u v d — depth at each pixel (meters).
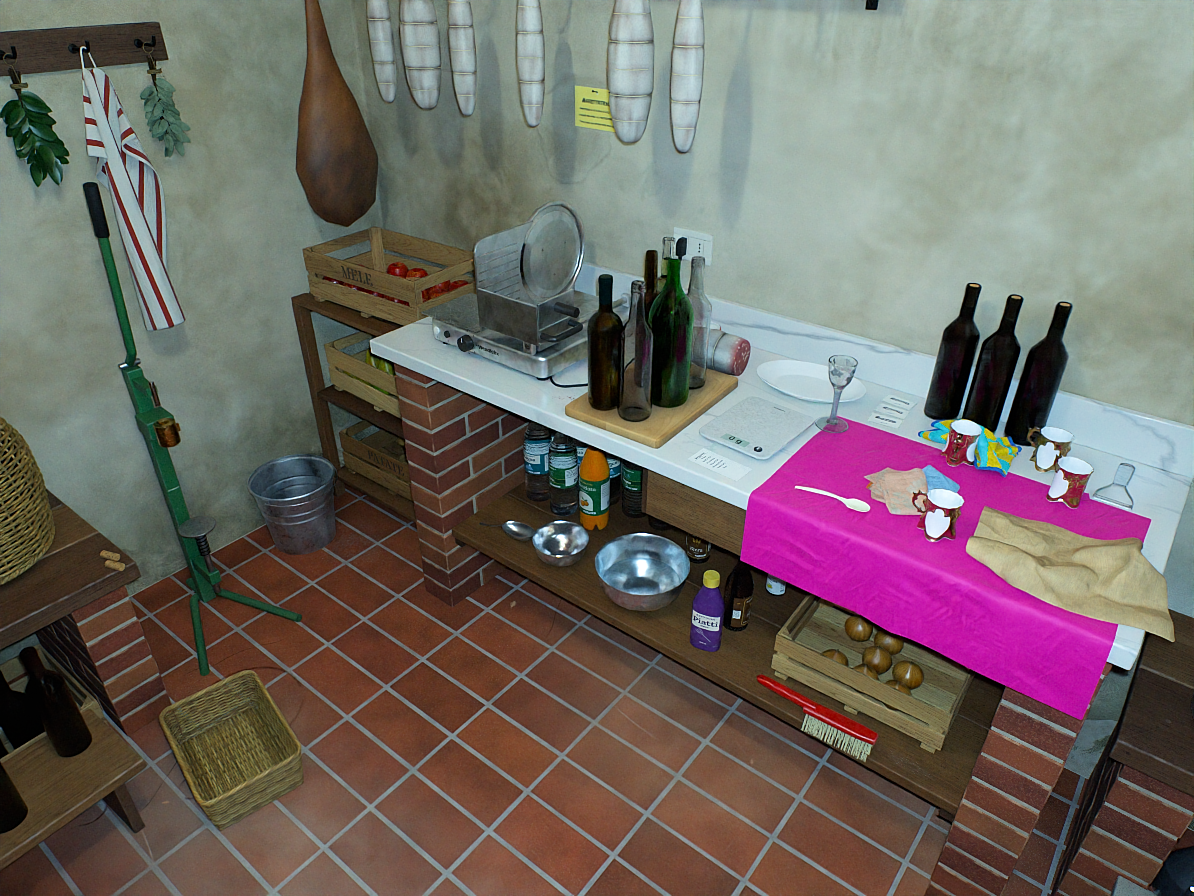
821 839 1.936
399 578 2.716
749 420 1.772
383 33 2.088
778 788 2.052
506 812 1.994
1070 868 1.710
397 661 2.405
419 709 2.258
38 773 1.836
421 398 2.212
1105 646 1.246
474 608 2.597
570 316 1.878
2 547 1.832
